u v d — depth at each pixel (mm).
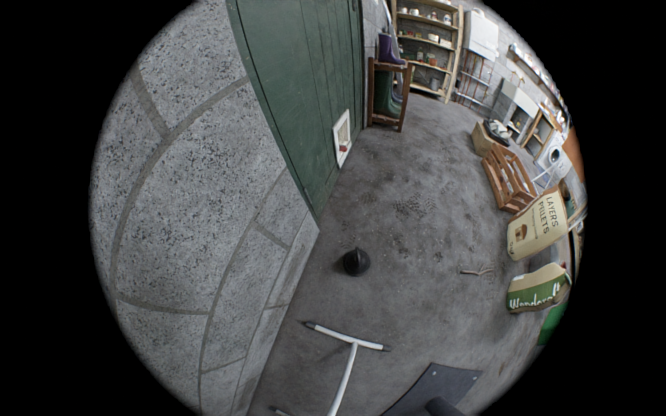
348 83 629
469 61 891
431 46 1039
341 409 254
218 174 183
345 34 392
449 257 599
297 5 131
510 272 452
